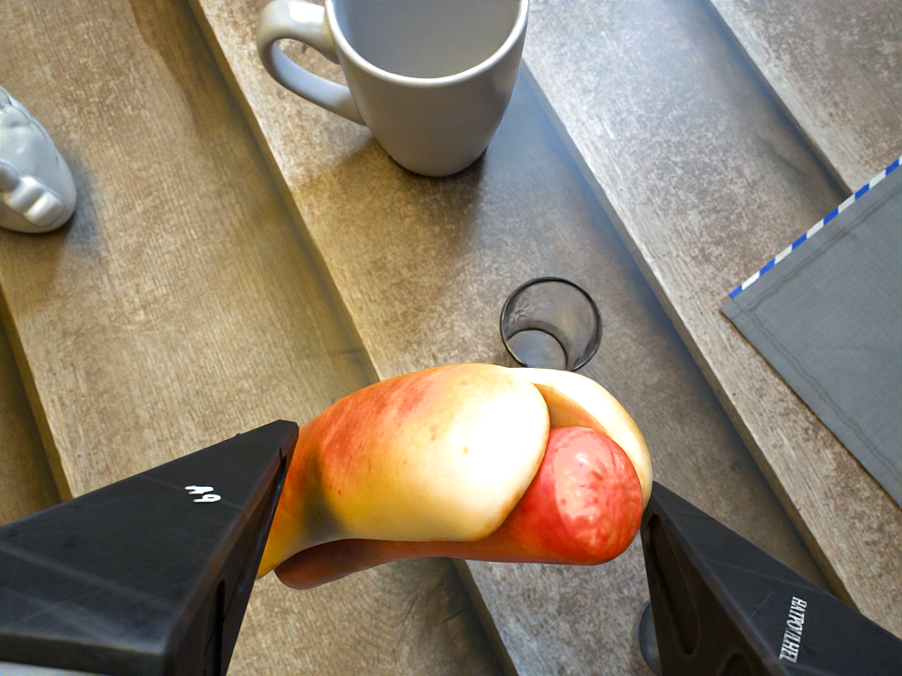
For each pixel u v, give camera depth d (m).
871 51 0.378
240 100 0.371
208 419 0.324
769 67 0.375
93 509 0.080
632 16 0.385
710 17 0.384
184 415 0.325
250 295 0.341
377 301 0.340
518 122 0.367
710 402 0.325
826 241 0.345
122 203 0.355
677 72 0.375
